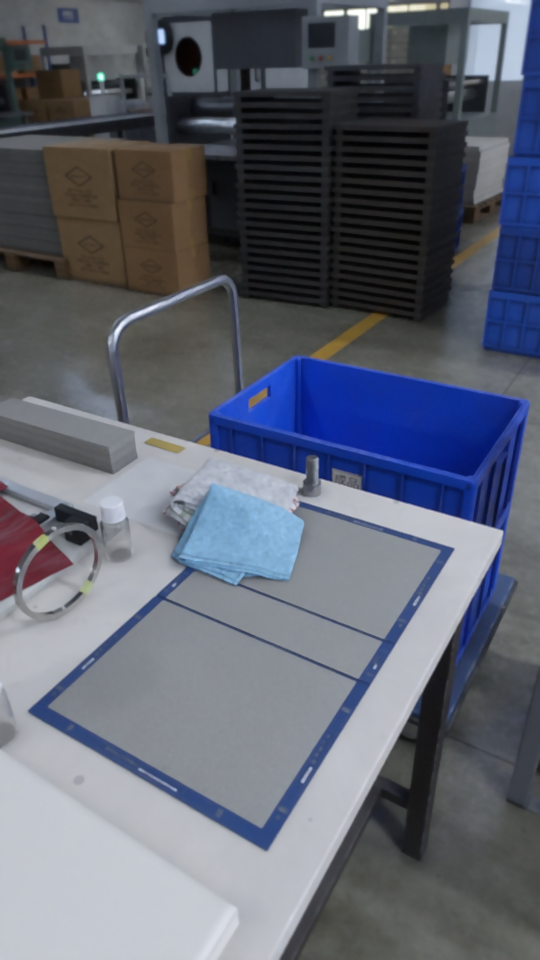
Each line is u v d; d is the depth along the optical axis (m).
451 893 1.337
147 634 0.851
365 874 1.372
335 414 1.828
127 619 0.879
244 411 1.645
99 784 0.679
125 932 0.541
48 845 0.602
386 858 1.398
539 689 1.310
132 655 0.822
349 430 1.828
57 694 0.774
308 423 1.889
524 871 1.369
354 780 0.676
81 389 3.437
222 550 0.963
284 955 1.107
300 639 0.837
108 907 0.557
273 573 0.936
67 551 0.984
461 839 1.427
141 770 0.688
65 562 0.959
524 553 2.230
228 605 0.892
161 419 3.128
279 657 0.813
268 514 0.995
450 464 1.715
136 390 3.409
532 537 2.302
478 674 1.803
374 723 0.732
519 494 2.525
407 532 1.022
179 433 3.006
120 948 0.531
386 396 1.722
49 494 1.115
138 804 0.660
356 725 0.731
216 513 0.988
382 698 0.761
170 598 0.907
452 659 1.102
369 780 0.682
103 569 0.966
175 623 0.866
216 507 0.989
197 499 1.016
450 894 1.335
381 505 1.085
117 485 1.156
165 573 0.955
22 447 1.279
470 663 1.618
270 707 0.751
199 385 3.441
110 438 1.186
